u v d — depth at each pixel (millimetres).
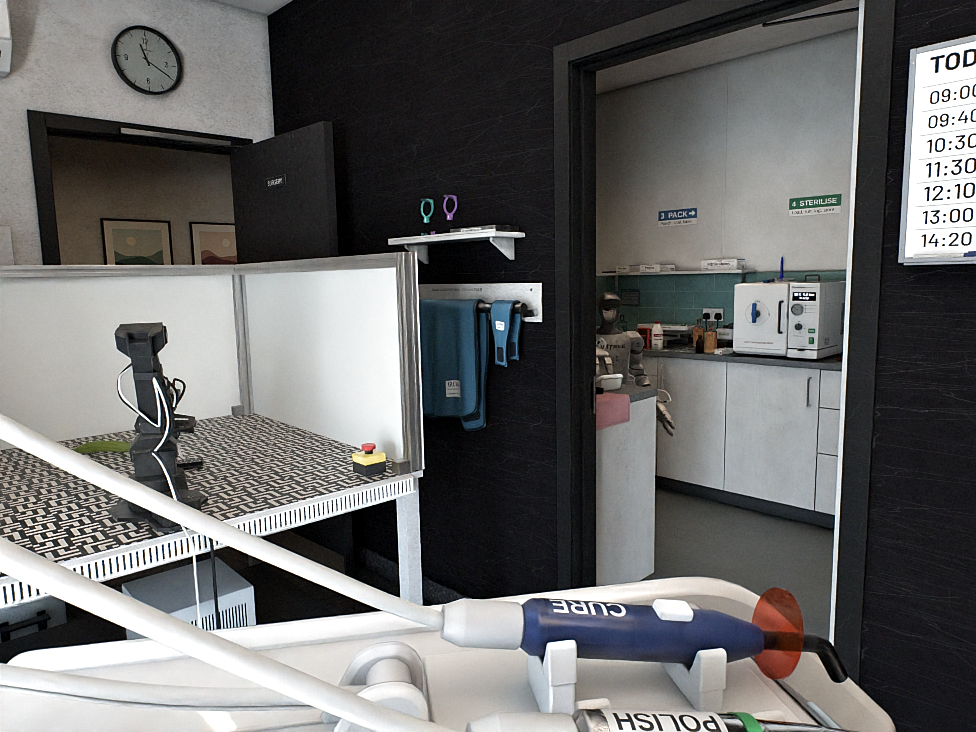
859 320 1581
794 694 334
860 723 414
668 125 4671
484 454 2595
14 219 2755
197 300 2611
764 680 309
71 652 334
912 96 1459
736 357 3852
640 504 2826
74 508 1628
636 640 279
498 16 2307
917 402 1524
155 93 3056
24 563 163
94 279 2370
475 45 2400
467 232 2317
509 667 319
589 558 2360
